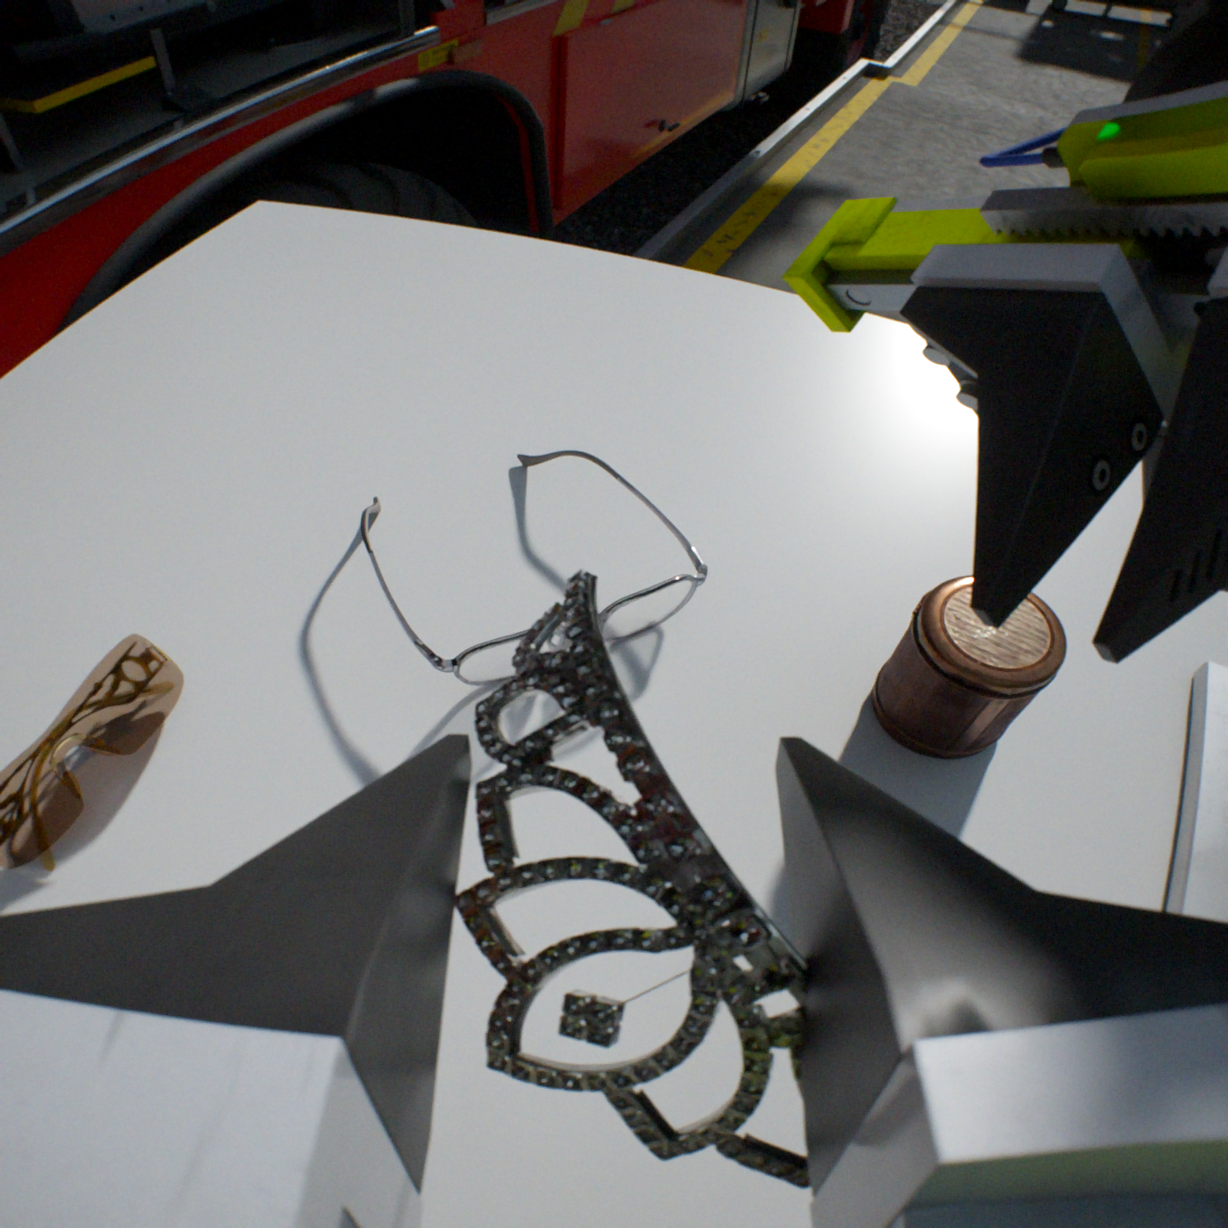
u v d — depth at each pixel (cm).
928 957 6.7
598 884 39.4
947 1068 5.4
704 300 67.3
